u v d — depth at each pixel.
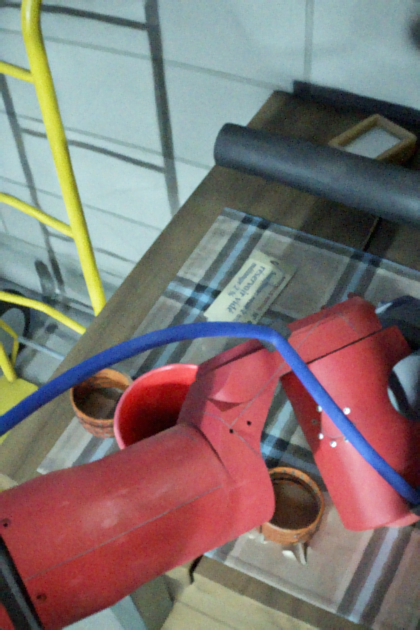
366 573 0.607
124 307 0.807
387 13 0.877
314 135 0.982
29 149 1.453
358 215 0.881
